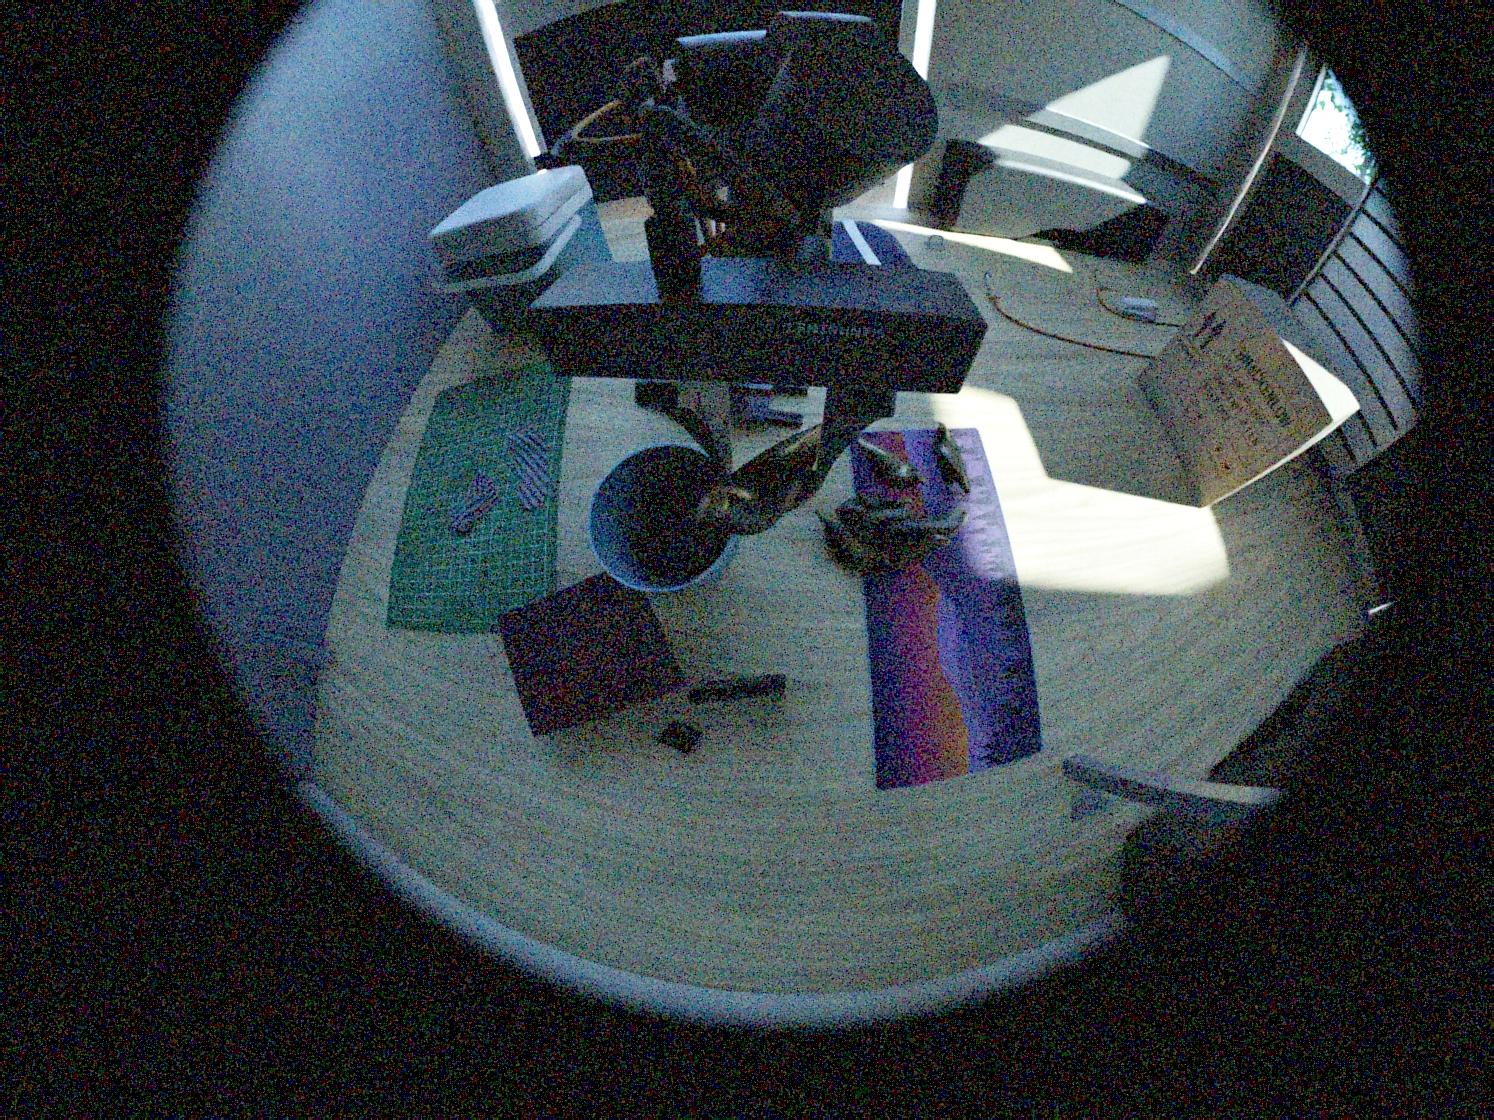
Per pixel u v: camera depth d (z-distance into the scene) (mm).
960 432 621
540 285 683
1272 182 515
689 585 337
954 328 82
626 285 91
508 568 477
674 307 83
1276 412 311
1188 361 521
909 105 95
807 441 246
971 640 420
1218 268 915
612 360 96
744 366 95
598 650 366
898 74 92
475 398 692
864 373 95
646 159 66
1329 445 416
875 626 444
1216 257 913
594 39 665
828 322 84
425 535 494
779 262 100
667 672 369
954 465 548
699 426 188
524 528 521
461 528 501
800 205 137
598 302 85
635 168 1048
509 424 647
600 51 701
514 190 616
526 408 671
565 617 386
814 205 135
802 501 240
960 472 540
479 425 647
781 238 154
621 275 95
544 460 594
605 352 94
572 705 320
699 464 453
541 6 539
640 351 93
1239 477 390
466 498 523
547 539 512
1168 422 586
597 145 164
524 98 772
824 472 221
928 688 387
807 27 80
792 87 83
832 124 89
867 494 561
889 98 93
